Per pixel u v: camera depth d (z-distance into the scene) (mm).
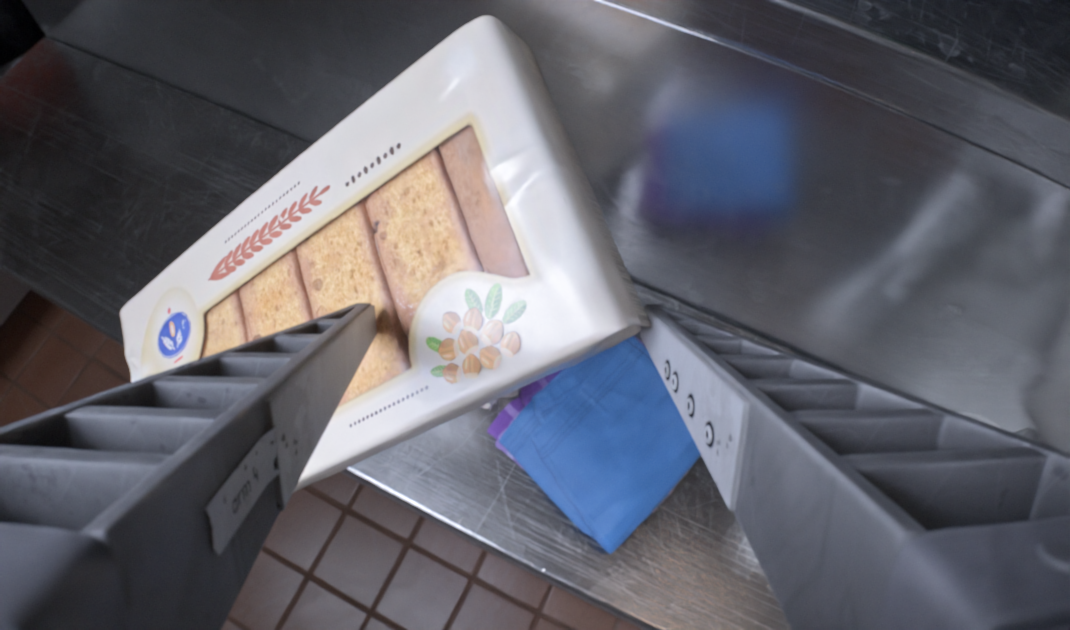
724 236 497
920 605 50
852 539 63
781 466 81
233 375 111
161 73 705
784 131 384
